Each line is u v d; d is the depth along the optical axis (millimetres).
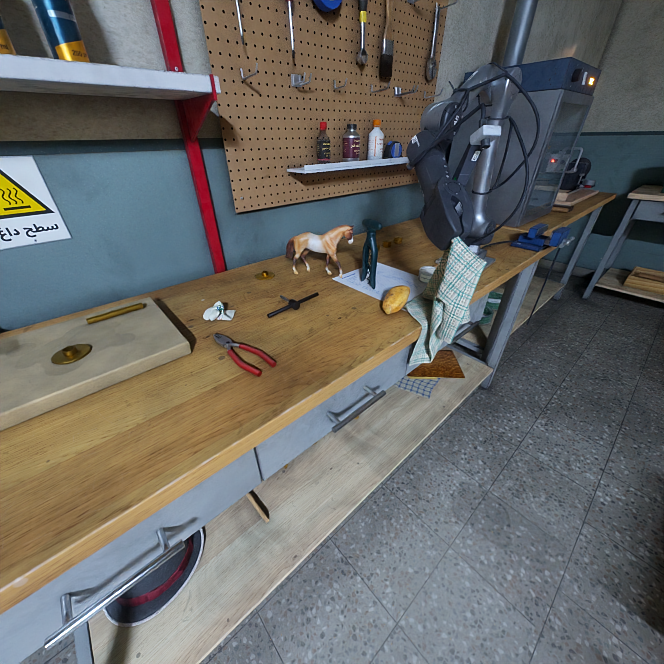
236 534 945
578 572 981
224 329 677
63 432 444
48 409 475
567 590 943
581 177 2005
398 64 1091
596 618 888
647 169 2409
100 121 658
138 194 756
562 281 2479
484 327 1936
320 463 1146
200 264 933
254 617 900
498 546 1046
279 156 936
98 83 498
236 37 740
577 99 1218
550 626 875
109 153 689
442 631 869
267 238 1051
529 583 959
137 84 530
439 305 634
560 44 1851
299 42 840
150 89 554
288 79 861
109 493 367
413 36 1084
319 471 1119
